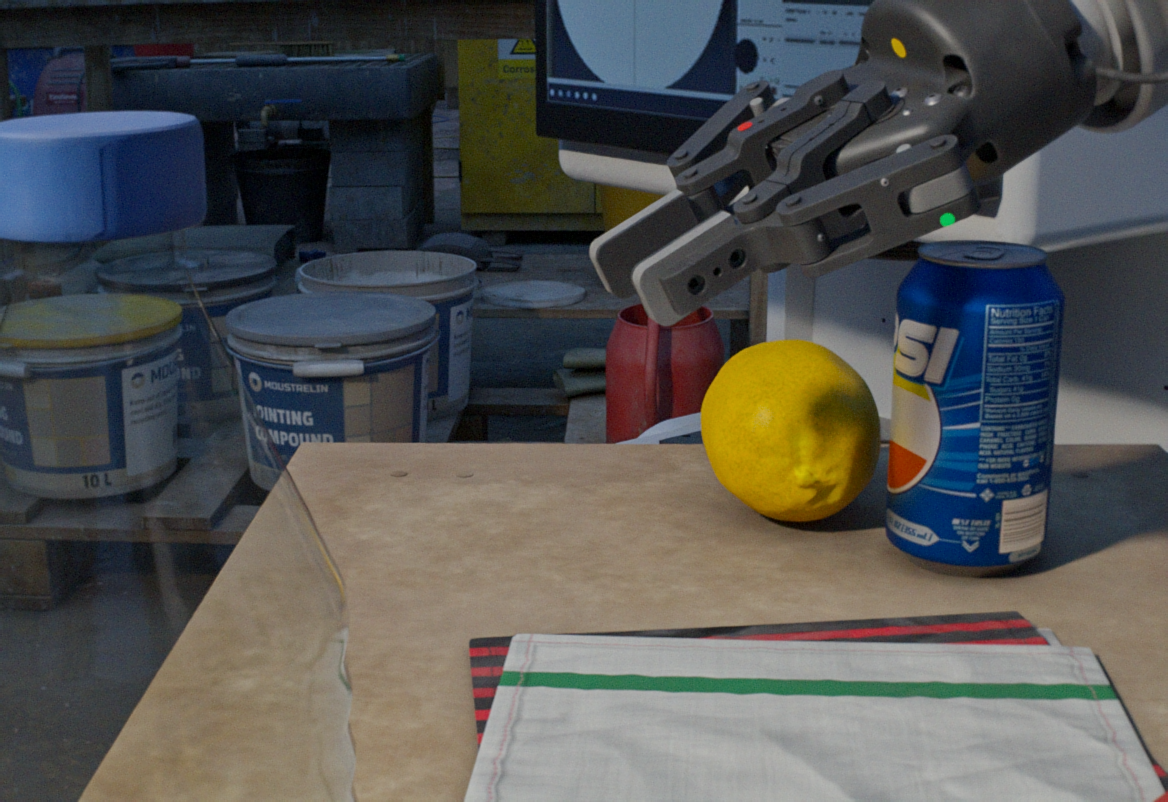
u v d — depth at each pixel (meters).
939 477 0.586
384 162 4.611
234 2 2.688
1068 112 0.532
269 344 2.084
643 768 0.451
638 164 1.402
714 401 0.651
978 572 0.596
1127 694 0.499
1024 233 1.094
